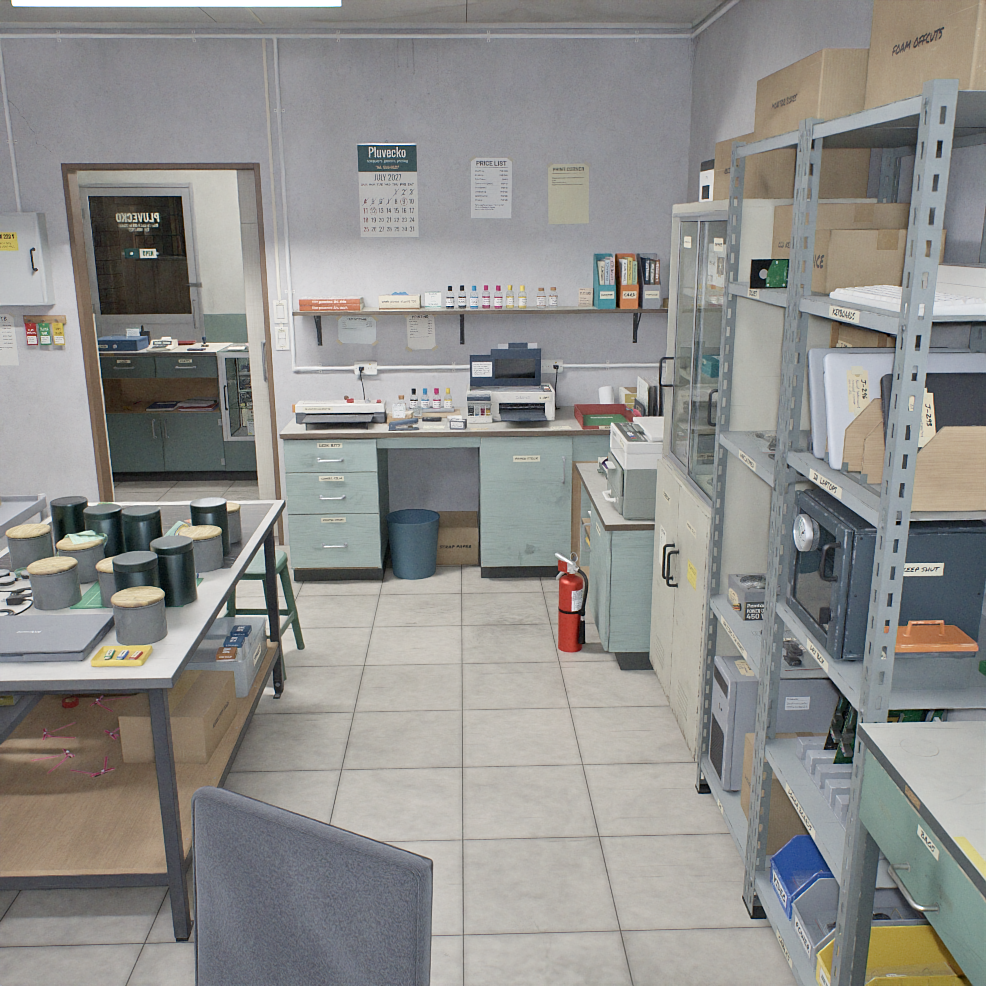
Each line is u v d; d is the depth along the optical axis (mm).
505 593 4796
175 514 3480
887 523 1689
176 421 6796
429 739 3434
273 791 3123
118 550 2956
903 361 1619
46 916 2561
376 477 4776
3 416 5298
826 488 1980
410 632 4341
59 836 2538
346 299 4971
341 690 3801
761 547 2936
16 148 4943
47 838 2530
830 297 2077
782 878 2495
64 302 5150
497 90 4942
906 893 1516
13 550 2903
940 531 1898
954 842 1433
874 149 2798
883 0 1853
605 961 2394
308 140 4976
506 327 5257
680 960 2396
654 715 3594
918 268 1575
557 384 5347
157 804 2676
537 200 5089
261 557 3958
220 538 2924
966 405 1766
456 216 5097
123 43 4830
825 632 2014
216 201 8385
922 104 1541
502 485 4806
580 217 5116
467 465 5452
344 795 3099
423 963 1355
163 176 8319
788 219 2509
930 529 1896
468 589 4851
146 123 4931
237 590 4854
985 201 2211
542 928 2508
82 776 2815
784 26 3554
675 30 4894
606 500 4114
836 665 1963
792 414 2222
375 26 4830
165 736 2313
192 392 7225
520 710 3637
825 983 2114
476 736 3453
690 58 4910
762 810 2589
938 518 1696
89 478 5404
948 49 1629
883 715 1787
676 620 3357
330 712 3629
